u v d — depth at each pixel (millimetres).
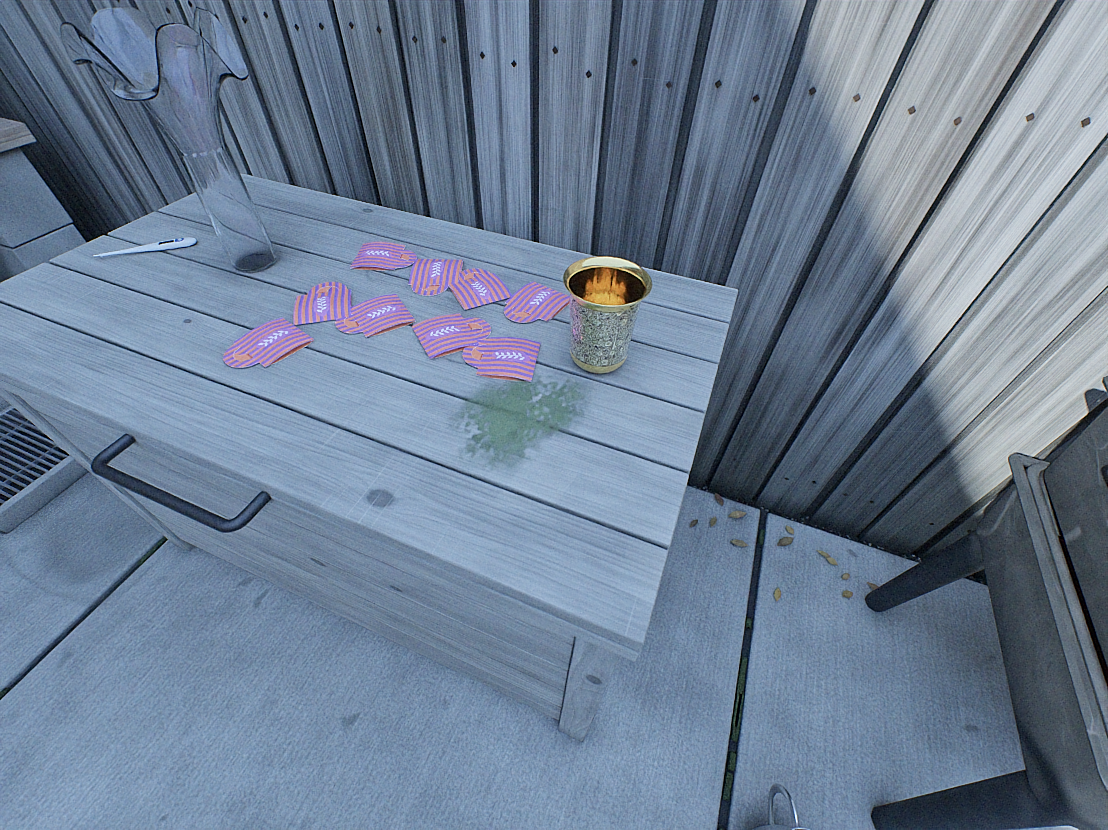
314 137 906
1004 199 586
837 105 586
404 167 876
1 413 1158
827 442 935
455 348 583
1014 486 656
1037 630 553
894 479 936
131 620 898
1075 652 488
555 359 576
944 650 902
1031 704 535
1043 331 668
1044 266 617
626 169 730
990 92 529
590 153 735
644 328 621
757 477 1071
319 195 848
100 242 724
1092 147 529
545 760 773
